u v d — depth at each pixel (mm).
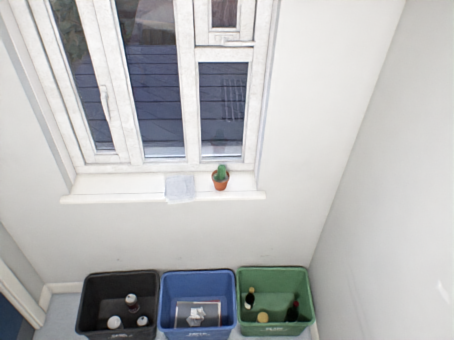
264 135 1572
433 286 1067
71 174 1801
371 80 1399
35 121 1456
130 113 1614
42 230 1980
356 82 1402
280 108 1472
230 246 2193
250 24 1369
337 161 1711
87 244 2099
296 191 1854
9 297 1995
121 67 1451
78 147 1746
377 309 1429
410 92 1170
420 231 1128
